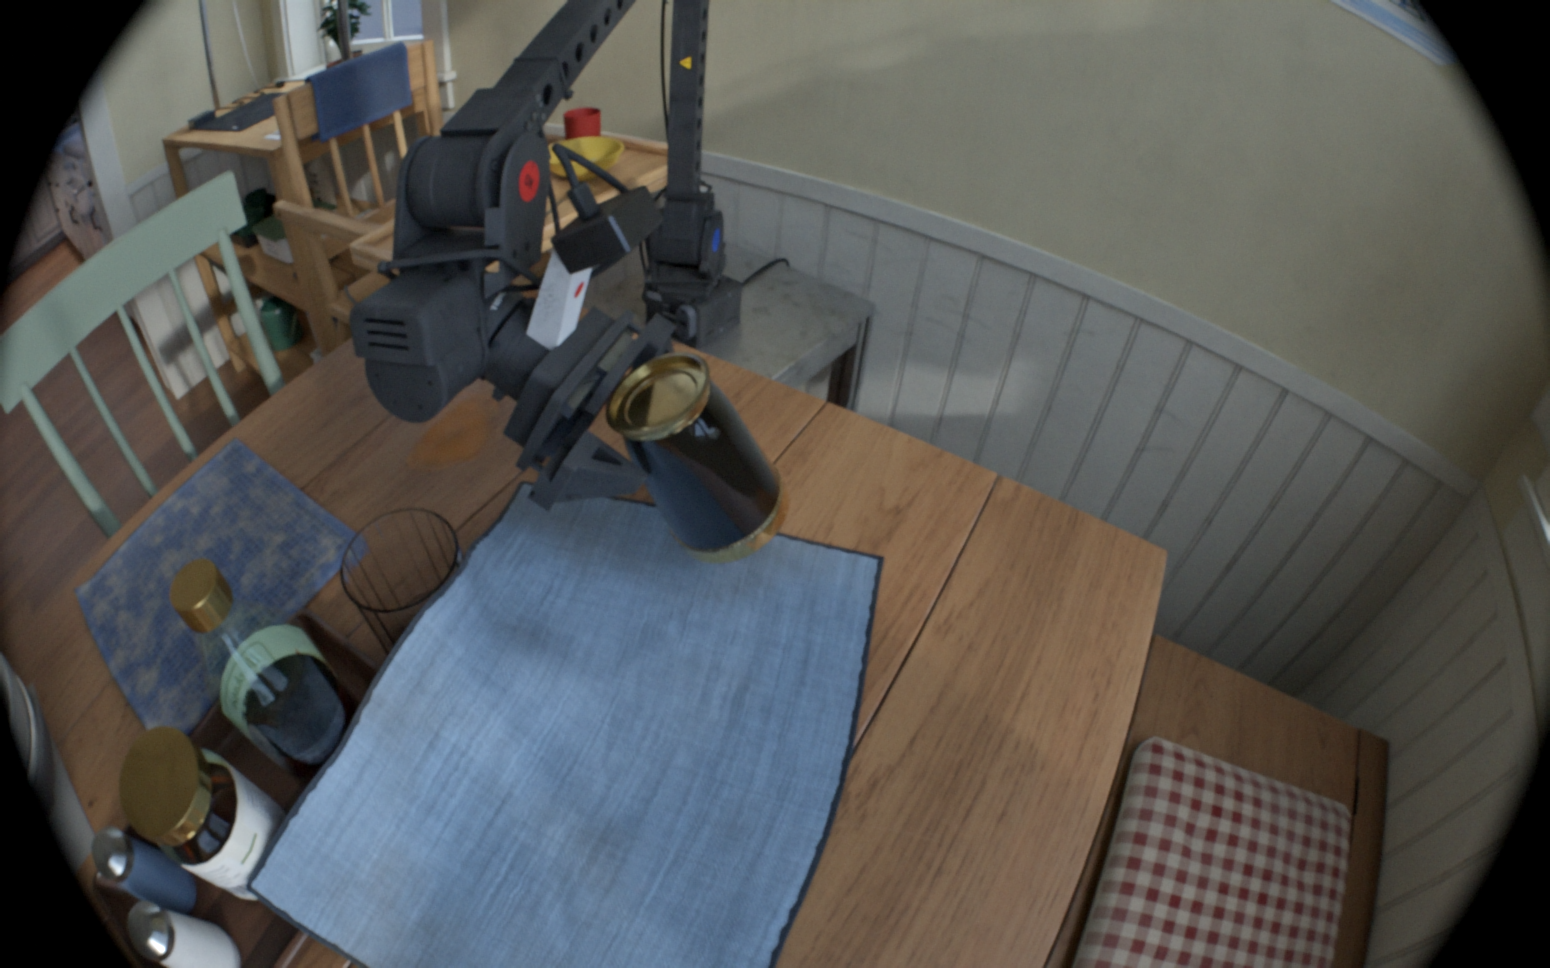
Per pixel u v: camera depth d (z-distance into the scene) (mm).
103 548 463
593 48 433
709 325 917
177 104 1273
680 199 791
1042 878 371
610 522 544
